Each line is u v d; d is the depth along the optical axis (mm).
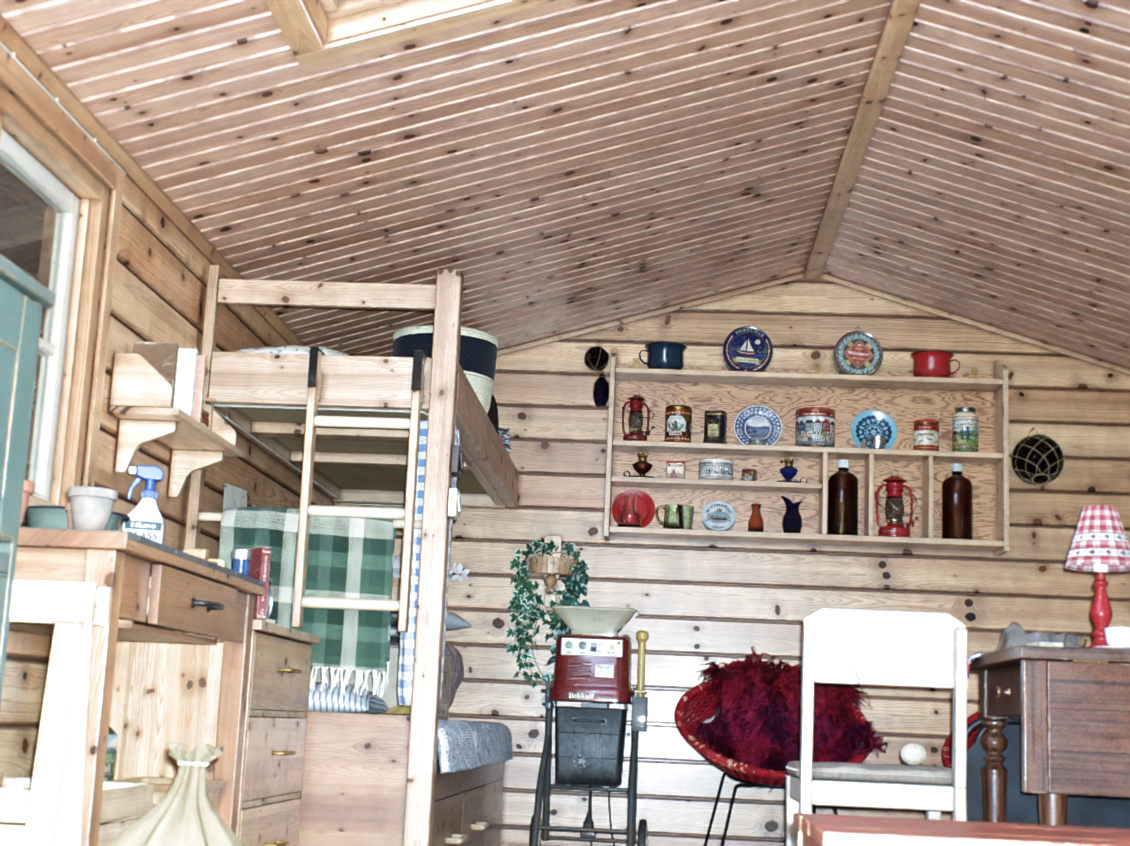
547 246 5470
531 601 6397
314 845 4344
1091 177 4855
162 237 4267
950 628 4083
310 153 4209
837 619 4102
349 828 4347
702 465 6412
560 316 6390
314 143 4150
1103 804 4487
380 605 4368
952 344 6569
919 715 6307
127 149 3909
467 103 4143
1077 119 4514
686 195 5315
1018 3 4007
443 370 4515
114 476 3955
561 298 6141
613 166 4866
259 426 5109
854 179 5432
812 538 6298
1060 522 6414
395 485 6403
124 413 3892
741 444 6383
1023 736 3694
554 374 6645
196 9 3348
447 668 5663
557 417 6606
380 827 4342
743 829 6265
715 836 6283
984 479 6453
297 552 4396
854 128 4985
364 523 4468
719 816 6279
